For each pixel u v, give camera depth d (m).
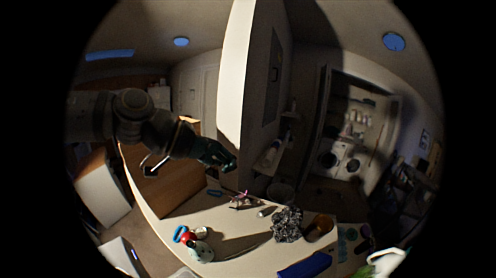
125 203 0.548
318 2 0.360
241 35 0.284
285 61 0.910
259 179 0.883
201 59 2.007
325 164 1.963
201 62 2.029
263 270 0.158
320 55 1.200
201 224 0.292
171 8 0.372
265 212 0.370
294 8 0.558
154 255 0.304
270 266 0.171
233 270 0.151
